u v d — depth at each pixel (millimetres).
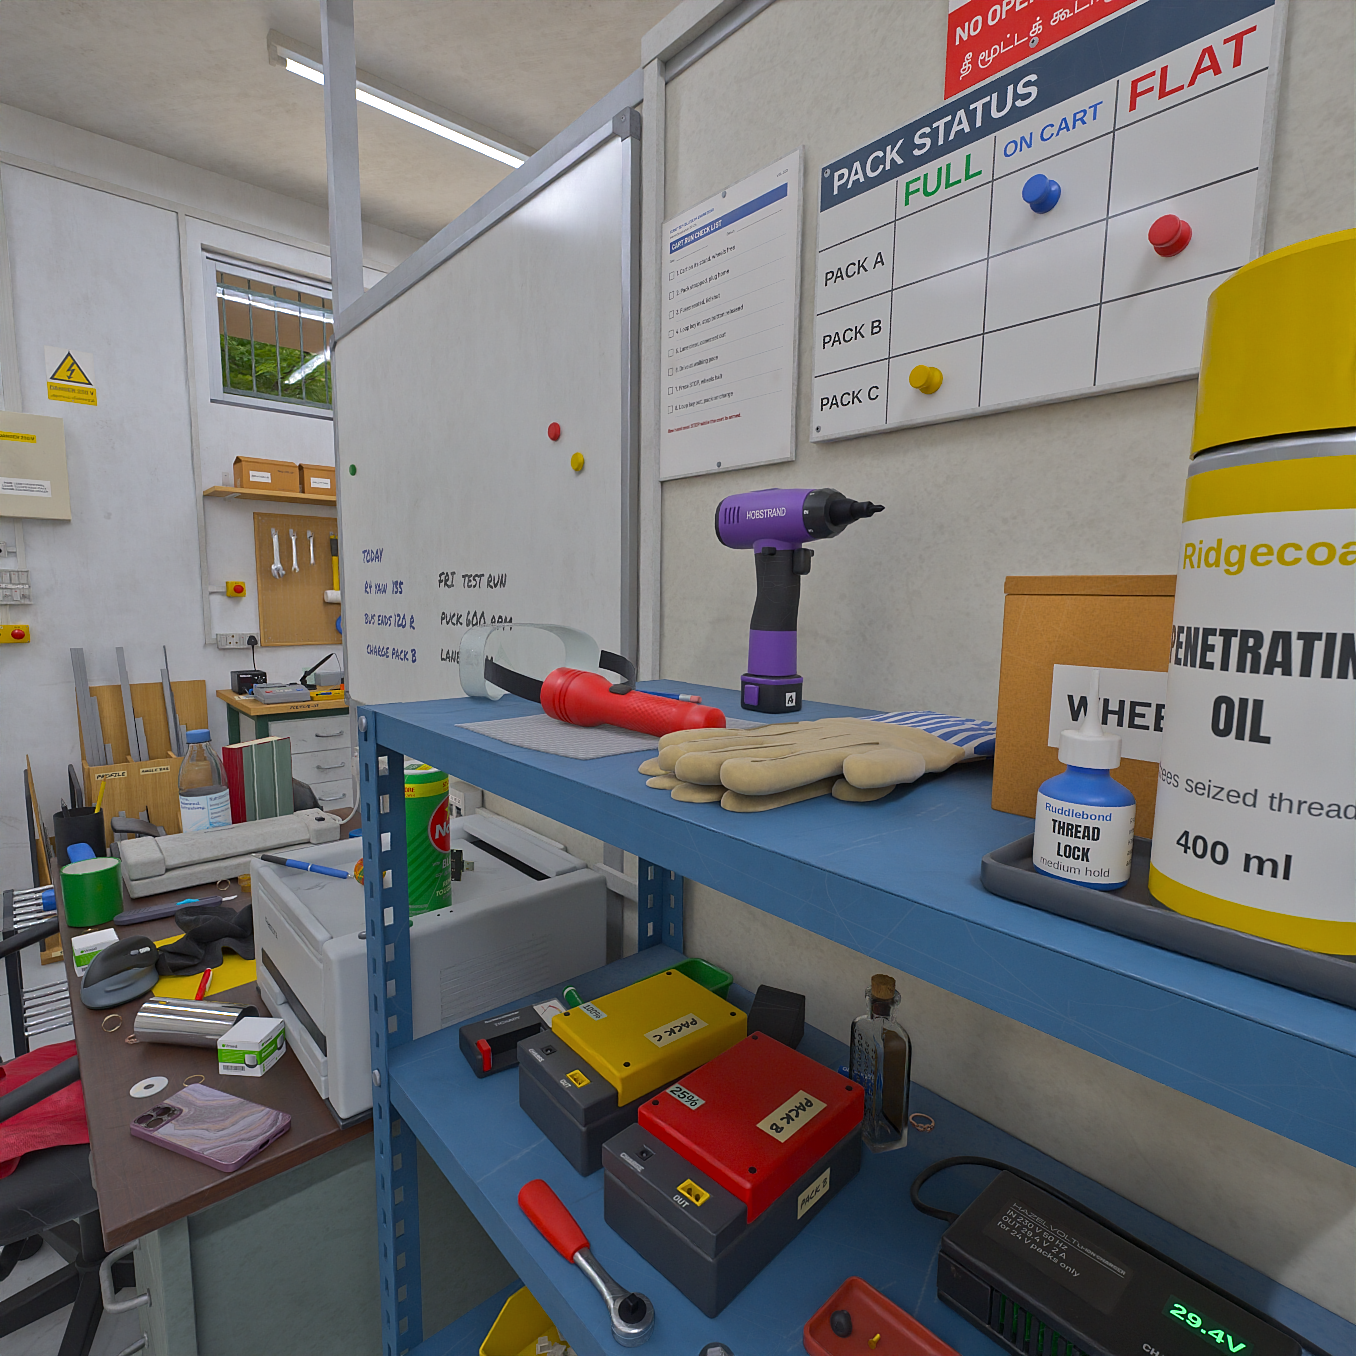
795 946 837
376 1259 884
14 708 2922
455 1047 758
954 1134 644
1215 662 226
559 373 1080
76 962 1074
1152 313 524
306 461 3518
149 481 3132
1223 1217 545
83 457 2983
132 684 3138
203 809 1530
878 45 683
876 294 685
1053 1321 431
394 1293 744
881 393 688
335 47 1703
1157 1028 215
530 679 676
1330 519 202
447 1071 720
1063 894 255
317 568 3582
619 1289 486
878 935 285
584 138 1013
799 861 313
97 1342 1306
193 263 3156
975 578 651
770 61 776
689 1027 667
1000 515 630
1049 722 362
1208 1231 553
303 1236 825
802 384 775
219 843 1448
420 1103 675
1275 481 210
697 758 384
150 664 3197
